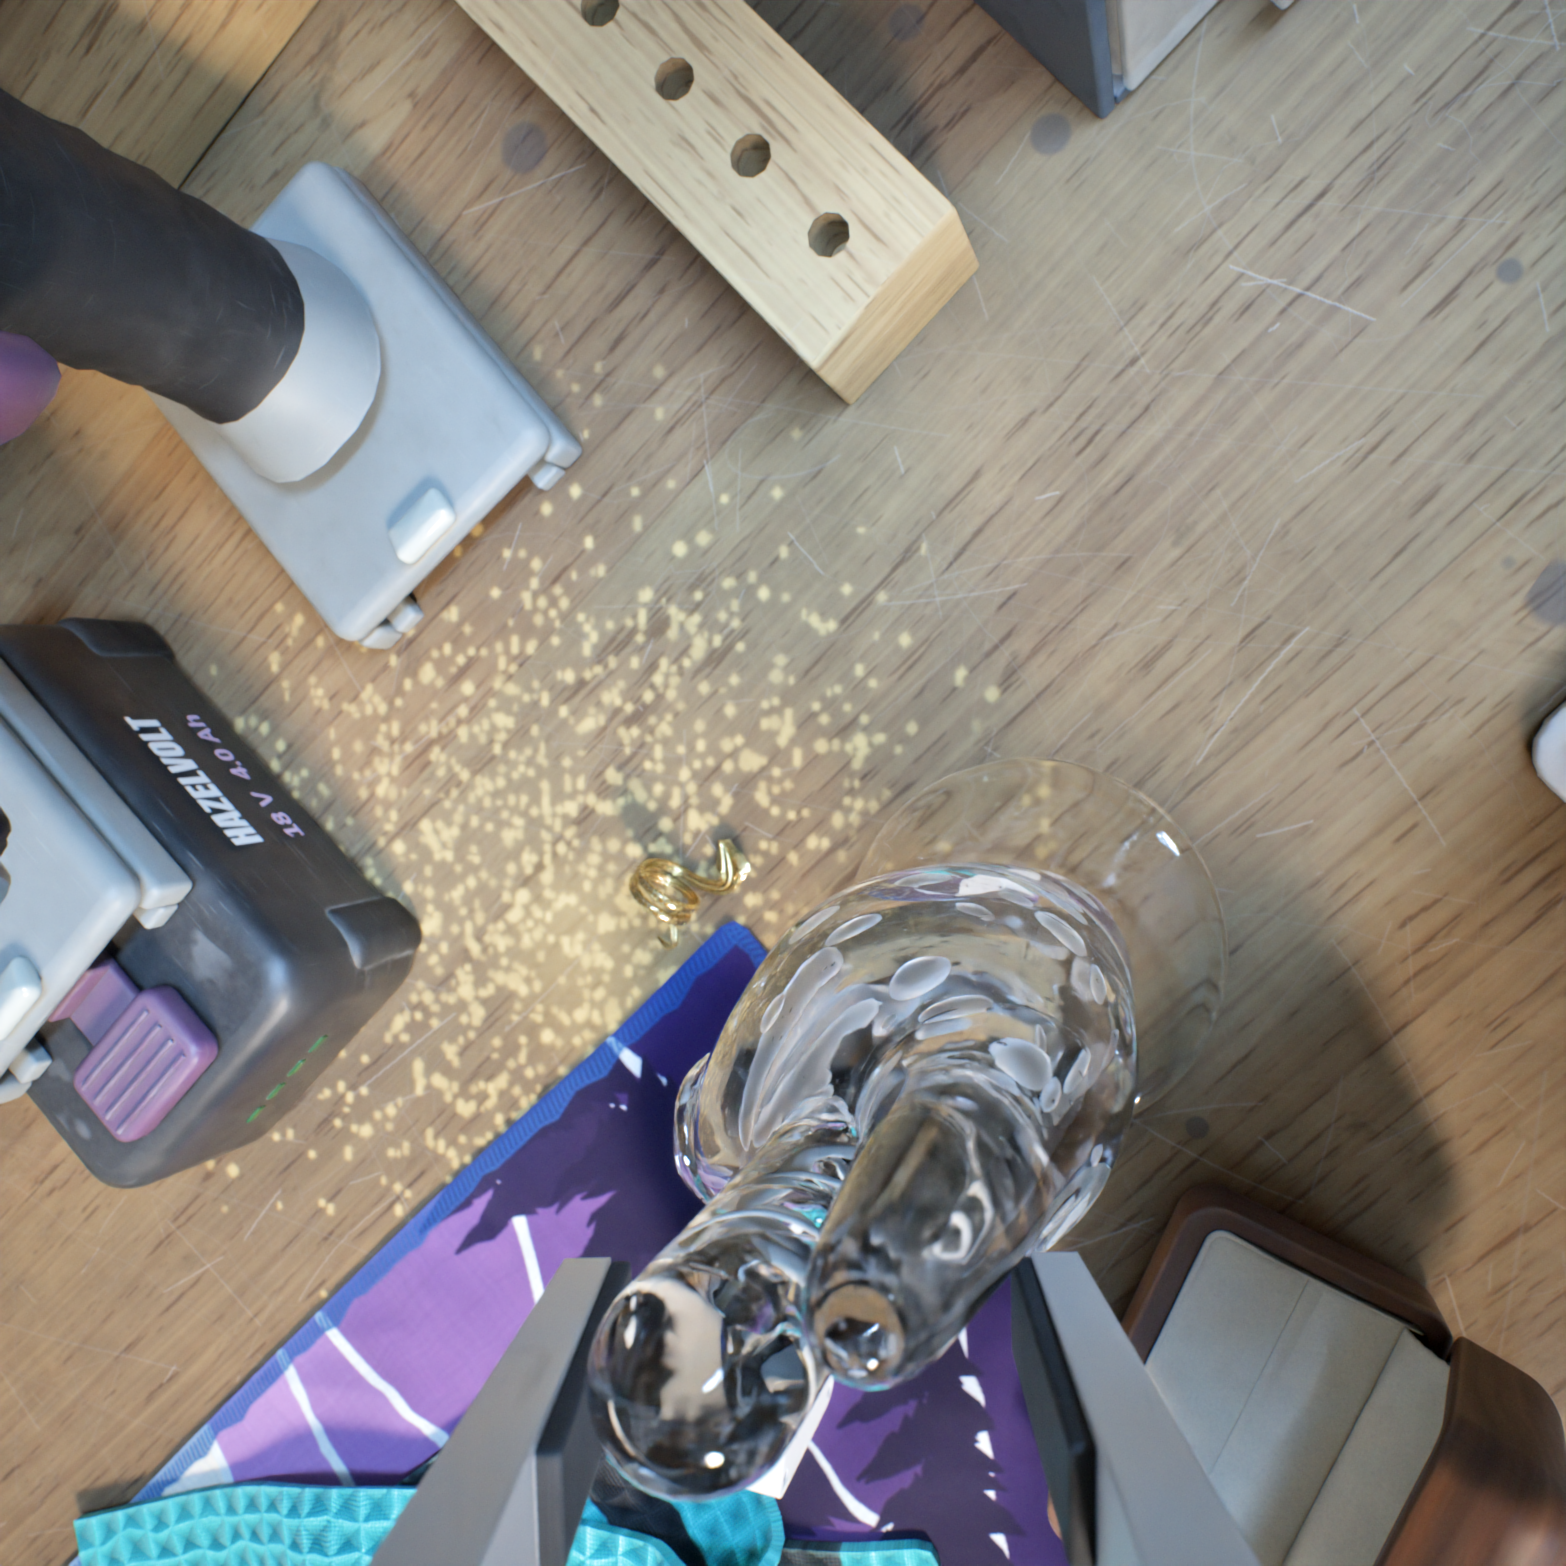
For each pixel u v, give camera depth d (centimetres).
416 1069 31.0
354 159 30.3
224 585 31.8
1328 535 25.2
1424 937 25.1
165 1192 33.2
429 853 30.7
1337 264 24.9
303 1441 32.3
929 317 26.7
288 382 26.5
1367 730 25.2
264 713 31.7
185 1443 33.4
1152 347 25.9
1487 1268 25.1
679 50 24.8
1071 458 26.4
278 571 31.4
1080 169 26.1
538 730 29.8
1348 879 25.4
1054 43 24.4
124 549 32.5
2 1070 26.6
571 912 29.8
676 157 24.9
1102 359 26.1
